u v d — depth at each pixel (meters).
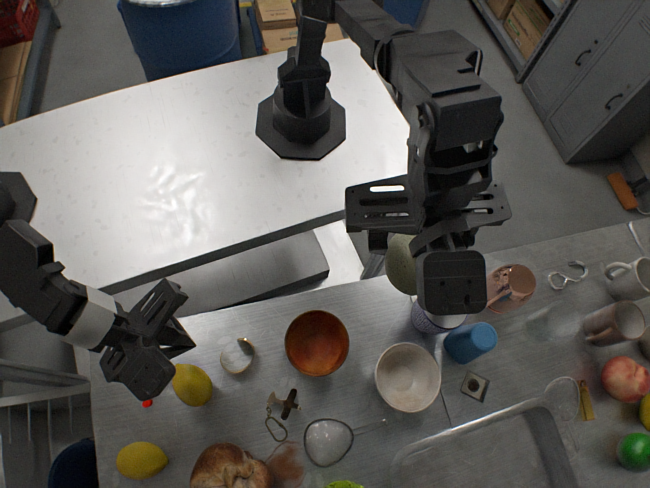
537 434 0.657
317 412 0.649
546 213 1.931
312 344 0.683
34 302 0.367
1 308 0.628
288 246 1.450
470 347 0.638
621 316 0.726
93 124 0.802
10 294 0.361
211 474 0.552
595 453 0.656
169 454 0.599
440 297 0.272
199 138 0.810
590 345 0.741
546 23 2.119
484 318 0.744
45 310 0.371
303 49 0.620
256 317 0.704
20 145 0.765
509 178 1.996
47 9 2.009
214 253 0.723
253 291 1.368
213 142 0.809
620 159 2.137
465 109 0.230
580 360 0.727
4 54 1.799
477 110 0.233
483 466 0.634
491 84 2.277
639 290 0.716
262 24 1.863
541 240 1.862
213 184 0.768
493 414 0.611
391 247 0.423
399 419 0.656
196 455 0.603
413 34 0.293
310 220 0.759
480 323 0.637
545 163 2.066
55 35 2.141
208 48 1.458
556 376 0.710
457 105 0.228
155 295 0.482
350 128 0.859
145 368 0.398
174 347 0.523
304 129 0.781
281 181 0.786
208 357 0.668
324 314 0.663
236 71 0.898
